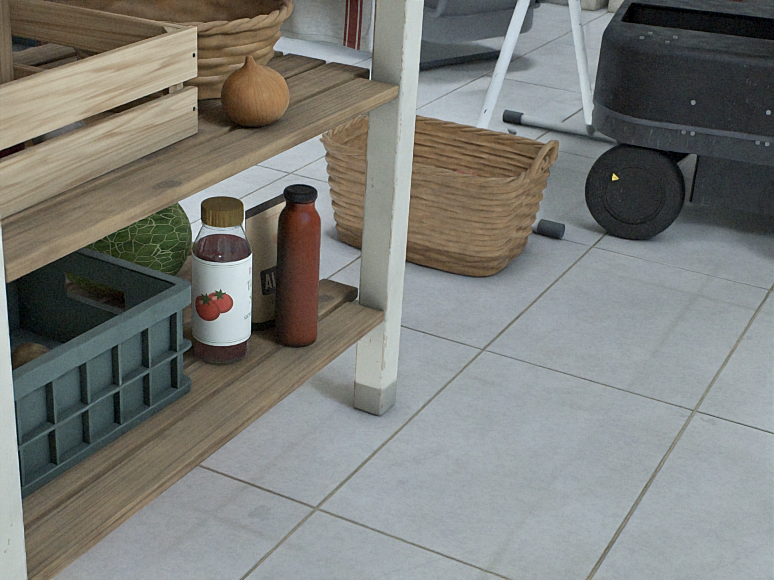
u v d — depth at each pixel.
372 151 1.570
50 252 1.016
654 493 1.583
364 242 1.624
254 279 1.540
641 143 2.272
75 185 1.136
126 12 1.545
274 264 1.554
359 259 2.206
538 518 1.518
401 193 1.592
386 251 1.613
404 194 1.601
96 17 1.289
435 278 2.150
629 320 2.043
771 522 1.540
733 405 1.804
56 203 1.107
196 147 1.259
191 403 1.398
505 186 2.059
